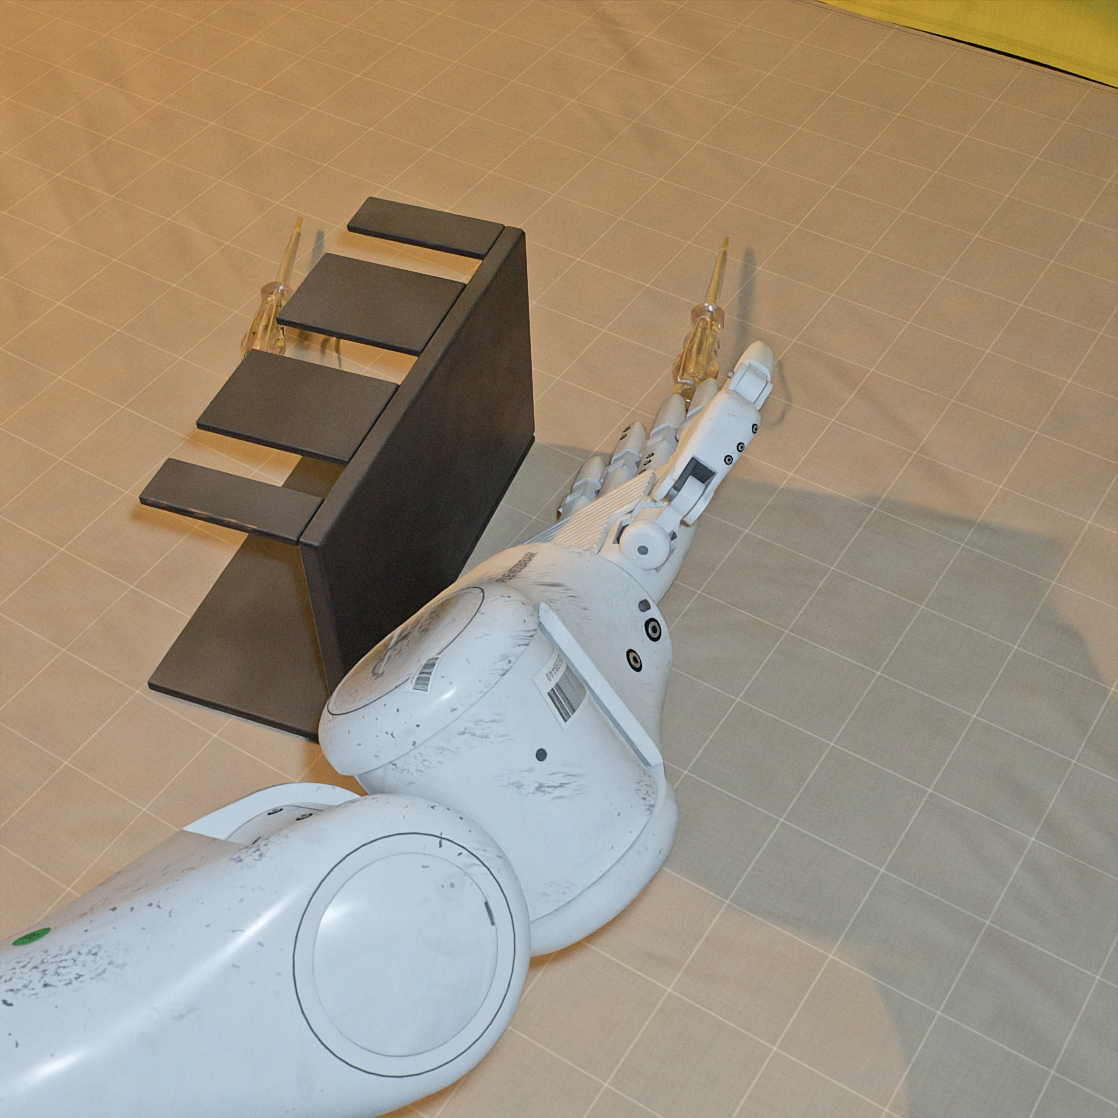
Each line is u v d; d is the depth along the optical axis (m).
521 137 0.980
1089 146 0.961
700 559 0.750
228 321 0.873
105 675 0.714
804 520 0.765
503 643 0.481
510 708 0.482
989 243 0.901
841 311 0.865
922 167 0.950
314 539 0.592
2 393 0.839
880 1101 0.576
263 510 0.602
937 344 0.845
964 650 0.711
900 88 1.006
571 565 0.553
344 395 0.643
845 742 0.680
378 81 1.026
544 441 0.805
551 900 0.493
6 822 0.664
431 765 0.480
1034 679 0.699
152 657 0.720
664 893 0.635
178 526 0.773
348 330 0.669
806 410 0.815
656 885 0.637
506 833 0.486
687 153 0.965
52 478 0.796
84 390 0.839
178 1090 0.422
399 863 0.448
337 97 1.015
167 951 0.427
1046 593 0.731
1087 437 0.797
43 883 0.644
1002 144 0.964
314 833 0.444
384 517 0.641
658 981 0.610
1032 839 0.646
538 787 0.485
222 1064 0.426
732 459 0.583
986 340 0.847
